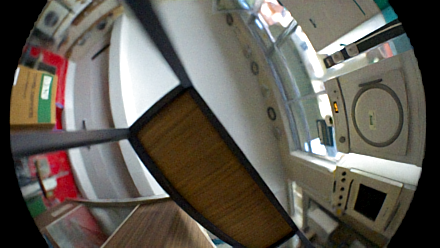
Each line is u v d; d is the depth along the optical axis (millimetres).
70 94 2445
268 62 2427
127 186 2764
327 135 1442
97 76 2708
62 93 1965
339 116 567
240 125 2976
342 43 414
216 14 2974
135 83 2820
